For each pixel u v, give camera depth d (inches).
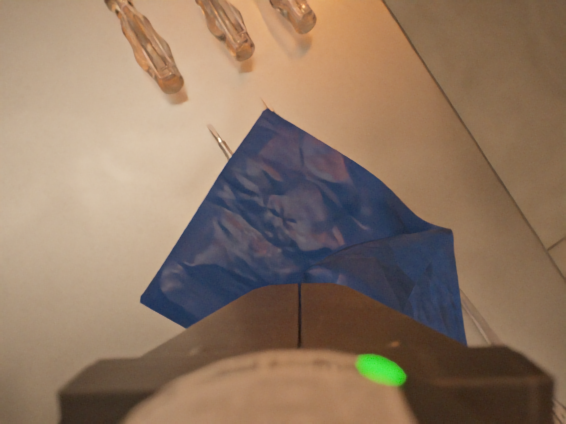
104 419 2.29
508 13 48.85
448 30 47.99
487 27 48.46
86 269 9.89
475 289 10.70
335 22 10.94
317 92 10.75
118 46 10.38
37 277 9.78
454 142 10.97
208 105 10.47
